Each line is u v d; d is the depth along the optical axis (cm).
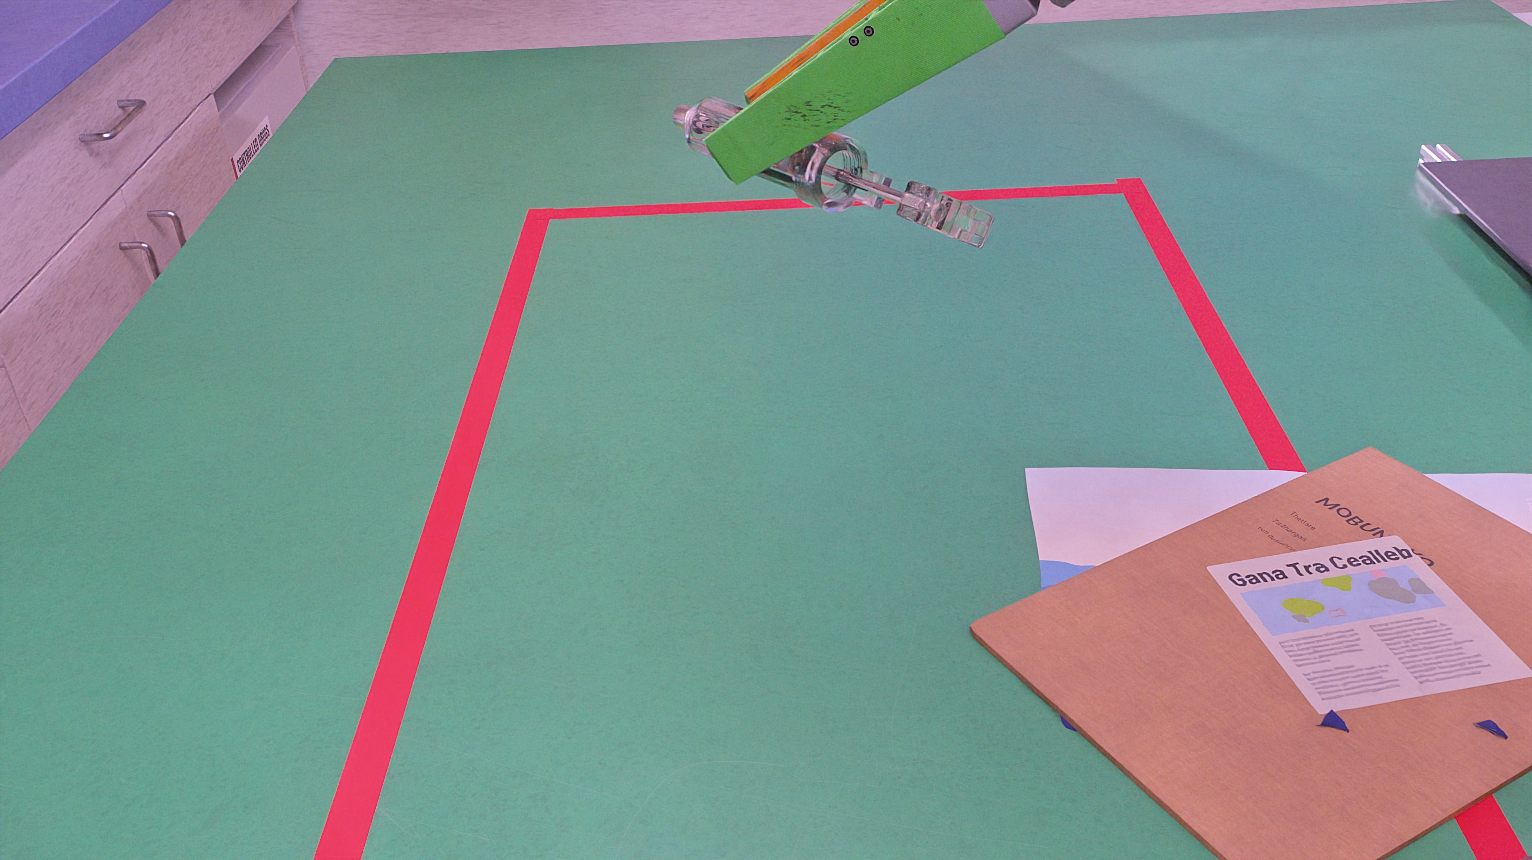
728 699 69.2
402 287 110.0
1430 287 101.8
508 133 138.0
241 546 82.0
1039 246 110.7
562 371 97.6
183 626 76.1
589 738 67.4
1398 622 70.9
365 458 89.4
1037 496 82.0
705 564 78.4
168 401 96.7
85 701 71.5
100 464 90.3
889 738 66.5
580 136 136.3
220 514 84.9
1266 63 144.3
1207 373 93.2
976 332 99.4
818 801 63.4
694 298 106.0
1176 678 68.3
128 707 70.9
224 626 75.9
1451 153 117.0
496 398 94.9
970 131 132.4
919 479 84.4
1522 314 97.8
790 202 120.3
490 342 101.7
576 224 118.7
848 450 87.5
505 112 143.2
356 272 112.8
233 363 100.9
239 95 196.3
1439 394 89.6
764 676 70.5
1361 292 101.6
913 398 92.3
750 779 64.7
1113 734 65.4
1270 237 110.0
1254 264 106.2
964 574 76.6
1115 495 81.6
